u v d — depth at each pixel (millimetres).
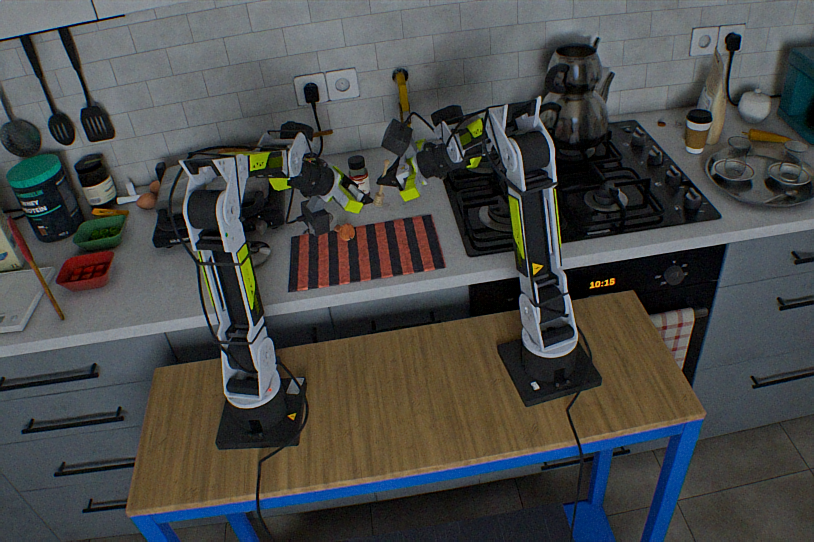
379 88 1726
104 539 1920
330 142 1803
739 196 1458
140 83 1621
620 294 1287
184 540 1904
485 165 1669
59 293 1440
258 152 1012
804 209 1427
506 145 964
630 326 1215
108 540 1917
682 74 1809
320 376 1191
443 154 1268
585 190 1490
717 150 1662
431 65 1705
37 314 1386
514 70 1743
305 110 1735
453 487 1860
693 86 1837
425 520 1901
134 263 1503
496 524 1600
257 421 1100
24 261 1560
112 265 1465
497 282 1407
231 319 1046
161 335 1373
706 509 1825
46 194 1539
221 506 1014
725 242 1402
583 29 1694
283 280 1398
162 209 1477
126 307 1376
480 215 1504
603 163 1625
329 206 1612
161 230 1518
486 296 1427
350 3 1577
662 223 1423
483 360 1185
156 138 1720
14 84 1567
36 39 1509
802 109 1709
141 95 1641
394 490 1830
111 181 1699
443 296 1411
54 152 1697
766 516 1781
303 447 1068
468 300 1427
